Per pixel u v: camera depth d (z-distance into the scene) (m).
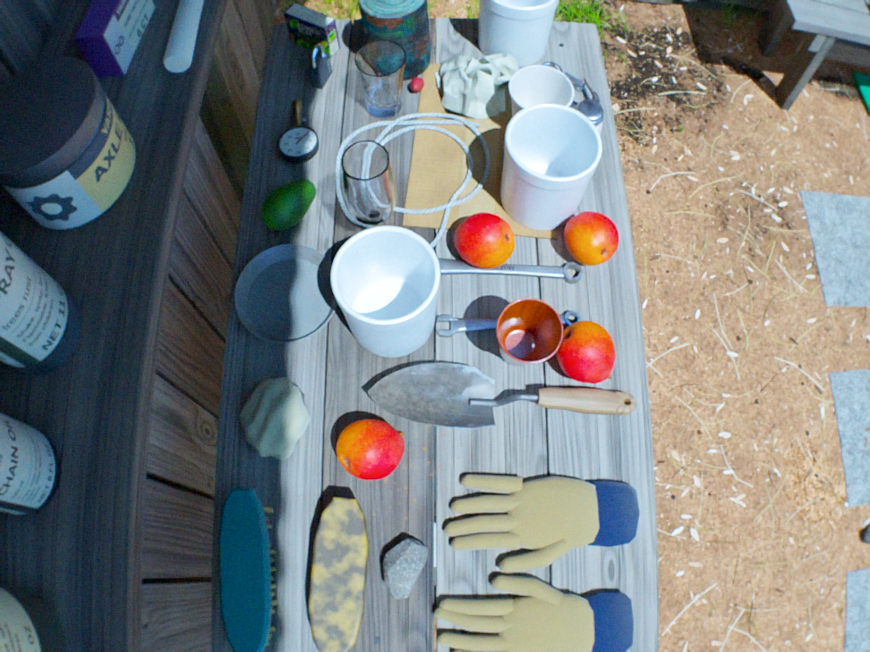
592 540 0.782
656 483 1.663
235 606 0.706
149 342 0.431
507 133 0.820
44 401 0.413
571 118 0.846
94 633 0.363
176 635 0.860
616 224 0.941
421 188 0.952
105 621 0.366
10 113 0.392
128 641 0.363
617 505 0.795
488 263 0.869
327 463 0.829
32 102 0.394
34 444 0.368
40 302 0.371
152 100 0.495
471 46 1.048
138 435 0.409
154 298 0.440
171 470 0.903
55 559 0.378
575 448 0.837
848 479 1.653
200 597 0.981
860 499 1.633
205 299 1.071
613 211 0.948
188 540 0.951
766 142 2.021
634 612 0.768
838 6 1.691
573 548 0.796
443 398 0.843
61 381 0.418
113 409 0.412
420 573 0.786
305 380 0.864
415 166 0.964
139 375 0.420
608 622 0.748
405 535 0.801
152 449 0.838
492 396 0.855
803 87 1.942
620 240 0.933
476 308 0.897
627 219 0.944
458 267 0.906
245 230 0.934
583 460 0.832
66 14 0.536
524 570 0.774
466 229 0.864
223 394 0.856
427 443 0.839
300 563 0.787
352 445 0.767
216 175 1.107
